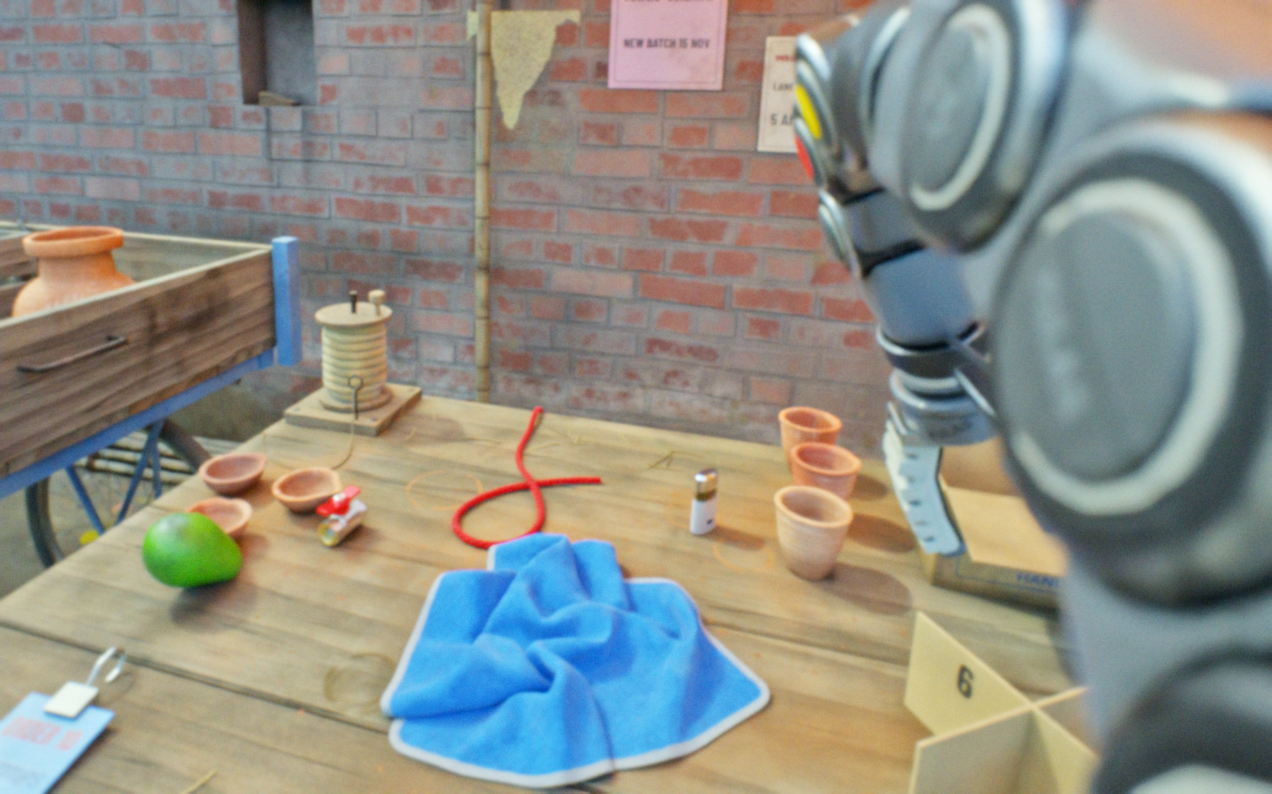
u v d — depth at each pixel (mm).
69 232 1410
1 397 960
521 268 2147
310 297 2373
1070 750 460
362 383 1031
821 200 316
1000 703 506
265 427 2523
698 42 1887
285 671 607
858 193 270
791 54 1830
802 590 727
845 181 256
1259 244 59
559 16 1976
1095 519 74
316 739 544
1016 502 695
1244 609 60
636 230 2030
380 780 512
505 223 2134
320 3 2168
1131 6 92
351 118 2209
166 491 2324
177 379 1258
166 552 660
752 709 577
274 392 2484
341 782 510
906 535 827
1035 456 81
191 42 2317
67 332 1046
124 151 2472
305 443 1017
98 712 550
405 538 796
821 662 633
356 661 620
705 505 809
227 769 518
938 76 120
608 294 2086
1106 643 74
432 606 669
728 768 528
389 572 738
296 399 2462
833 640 659
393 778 514
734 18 1858
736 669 619
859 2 1770
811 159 270
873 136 173
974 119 108
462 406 1147
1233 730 55
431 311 2259
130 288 1152
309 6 2321
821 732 561
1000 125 105
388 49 2137
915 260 300
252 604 687
